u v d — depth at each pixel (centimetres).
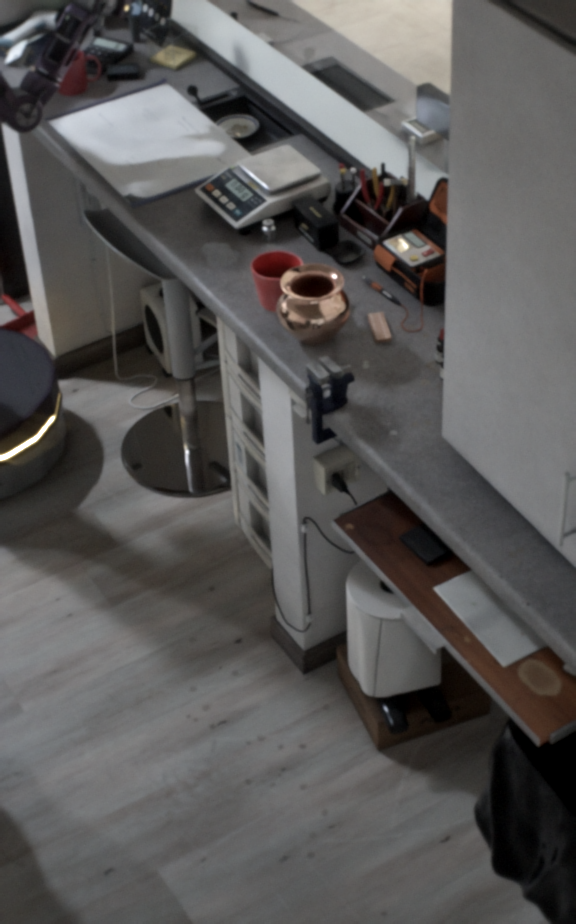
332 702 387.6
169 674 396.1
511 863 327.8
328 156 383.8
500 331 269.1
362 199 359.2
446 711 366.0
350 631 366.2
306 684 392.1
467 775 369.6
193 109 402.1
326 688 390.9
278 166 364.6
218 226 363.0
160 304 471.0
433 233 346.5
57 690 393.5
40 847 359.0
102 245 466.4
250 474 410.2
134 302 485.3
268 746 378.3
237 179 364.7
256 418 398.4
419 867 351.4
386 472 300.8
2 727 385.4
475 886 347.1
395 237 347.1
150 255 403.4
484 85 244.7
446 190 343.5
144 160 384.6
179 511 439.4
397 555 300.3
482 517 289.7
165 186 375.4
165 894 348.7
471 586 293.6
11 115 368.1
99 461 456.0
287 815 363.3
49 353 481.9
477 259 266.8
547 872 312.9
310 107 388.1
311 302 320.3
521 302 259.5
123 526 435.9
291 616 388.7
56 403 446.1
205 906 346.0
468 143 255.4
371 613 354.5
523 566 280.2
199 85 412.7
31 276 470.1
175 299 419.5
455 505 292.3
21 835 361.6
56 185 445.6
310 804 365.4
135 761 376.4
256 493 406.0
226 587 417.5
